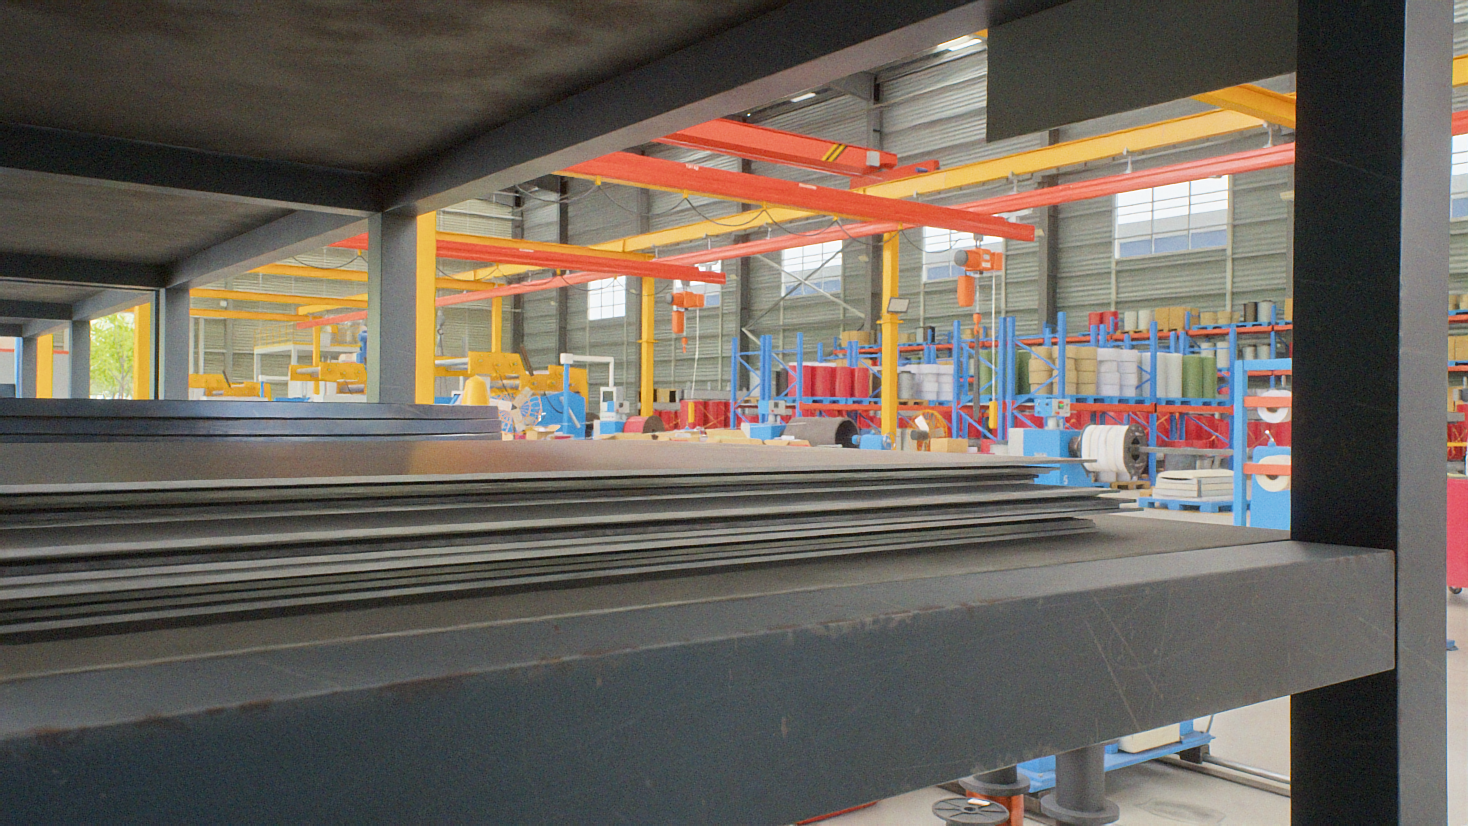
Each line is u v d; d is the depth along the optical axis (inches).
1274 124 438.99
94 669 8.33
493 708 8.44
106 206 57.77
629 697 9.14
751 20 29.15
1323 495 17.78
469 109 38.19
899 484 17.32
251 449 19.08
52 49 32.69
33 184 52.44
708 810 9.60
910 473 16.76
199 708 7.28
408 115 39.09
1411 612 17.17
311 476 11.45
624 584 12.40
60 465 13.20
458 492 13.08
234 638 9.32
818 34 27.13
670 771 9.38
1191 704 13.85
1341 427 17.58
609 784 9.03
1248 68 20.49
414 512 12.50
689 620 10.39
